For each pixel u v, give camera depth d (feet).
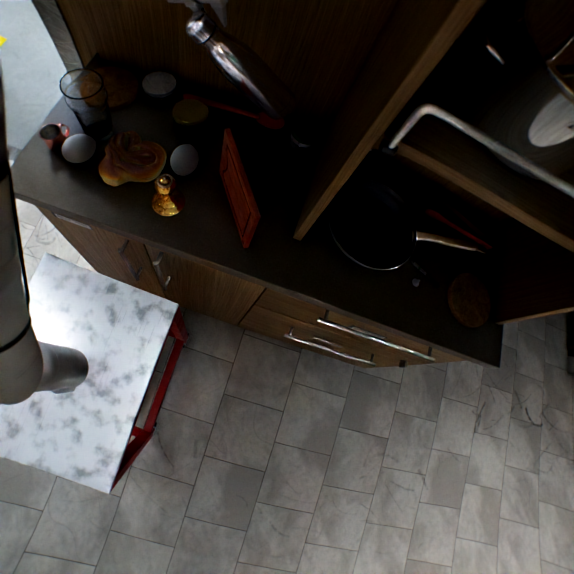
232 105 2.652
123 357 2.346
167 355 4.896
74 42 2.466
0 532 3.814
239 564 4.341
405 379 5.658
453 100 1.477
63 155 2.093
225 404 4.910
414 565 4.870
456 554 5.070
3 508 3.876
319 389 5.281
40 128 2.228
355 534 4.805
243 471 4.715
